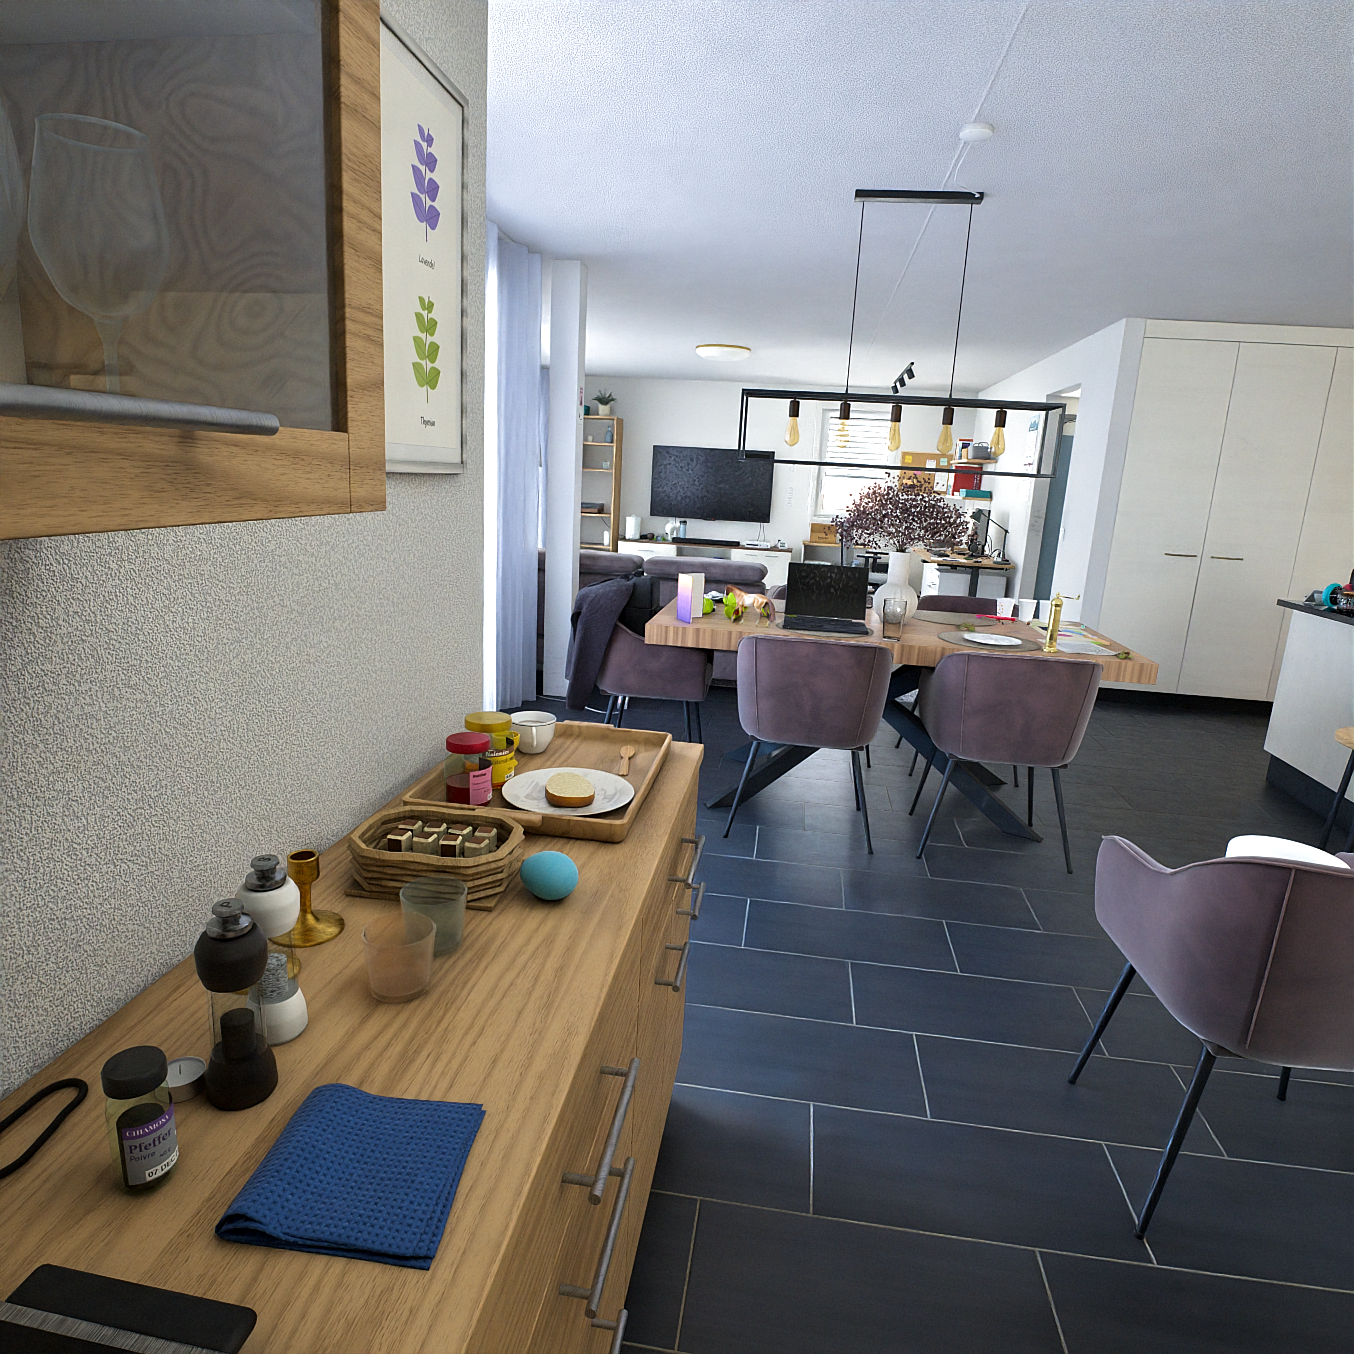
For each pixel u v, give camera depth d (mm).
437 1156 654
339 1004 844
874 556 8109
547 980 905
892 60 2221
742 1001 2249
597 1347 1068
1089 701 2939
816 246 4066
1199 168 2802
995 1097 1936
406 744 1431
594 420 10461
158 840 870
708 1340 1349
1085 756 4528
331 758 1196
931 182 3110
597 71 2379
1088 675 2879
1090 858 3251
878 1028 2166
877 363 7904
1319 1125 1886
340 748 1218
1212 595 5493
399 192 1211
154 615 839
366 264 600
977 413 9758
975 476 8710
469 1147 671
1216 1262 1528
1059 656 3100
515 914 1035
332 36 542
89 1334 475
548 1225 742
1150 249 3761
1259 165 2738
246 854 1019
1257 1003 1416
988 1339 1371
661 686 3633
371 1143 664
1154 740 4899
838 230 3784
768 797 3704
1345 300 4408
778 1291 1439
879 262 4292
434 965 920
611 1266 1128
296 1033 789
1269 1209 1651
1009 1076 2009
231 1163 645
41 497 358
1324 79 2149
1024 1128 1844
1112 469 5416
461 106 1384
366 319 607
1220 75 2174
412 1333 525
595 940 987
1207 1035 1507
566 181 3327
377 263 614
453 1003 857
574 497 4883
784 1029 2143
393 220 1202
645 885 1126
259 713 1022
